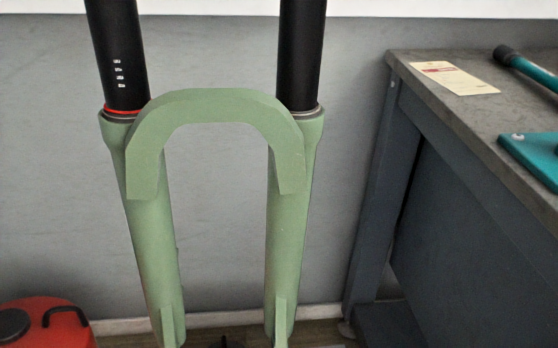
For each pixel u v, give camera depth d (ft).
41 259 3.554
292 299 1.798
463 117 1.978
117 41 1.083
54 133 2.888
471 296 2.521
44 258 3.552
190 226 3.538
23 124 2.822
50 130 2.871
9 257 3.498
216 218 3.521
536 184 1.554
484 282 2.389
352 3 2.438
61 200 3.223
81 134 2.917
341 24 2.684
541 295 1.966
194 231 3.577
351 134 3.188
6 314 2.960
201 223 3.534
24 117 2.794
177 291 1.711
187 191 3.318
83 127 2.888
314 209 3.595
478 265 2.437
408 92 2.620
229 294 4.122
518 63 2.413
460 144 2.091
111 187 3.208
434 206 2.901
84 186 3.173
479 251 2.421
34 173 3.054
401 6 2.483
